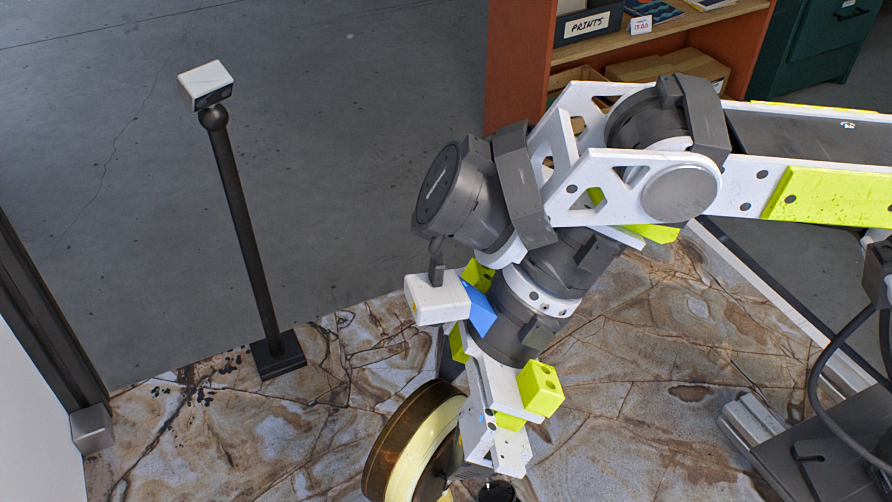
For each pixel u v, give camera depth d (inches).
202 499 30.31
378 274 83.27
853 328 22.88
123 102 110.70
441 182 16.91
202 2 136.44
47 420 28.51
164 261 85.02
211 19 131.21
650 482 30.78
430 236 17.96
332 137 103.55
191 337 76.53
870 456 24.86
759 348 36.05
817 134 16.46
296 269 83.93
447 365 22.80
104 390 33.33
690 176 15.00
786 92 107.91
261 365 34.85
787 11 98.42
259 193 94.27
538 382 17.93
